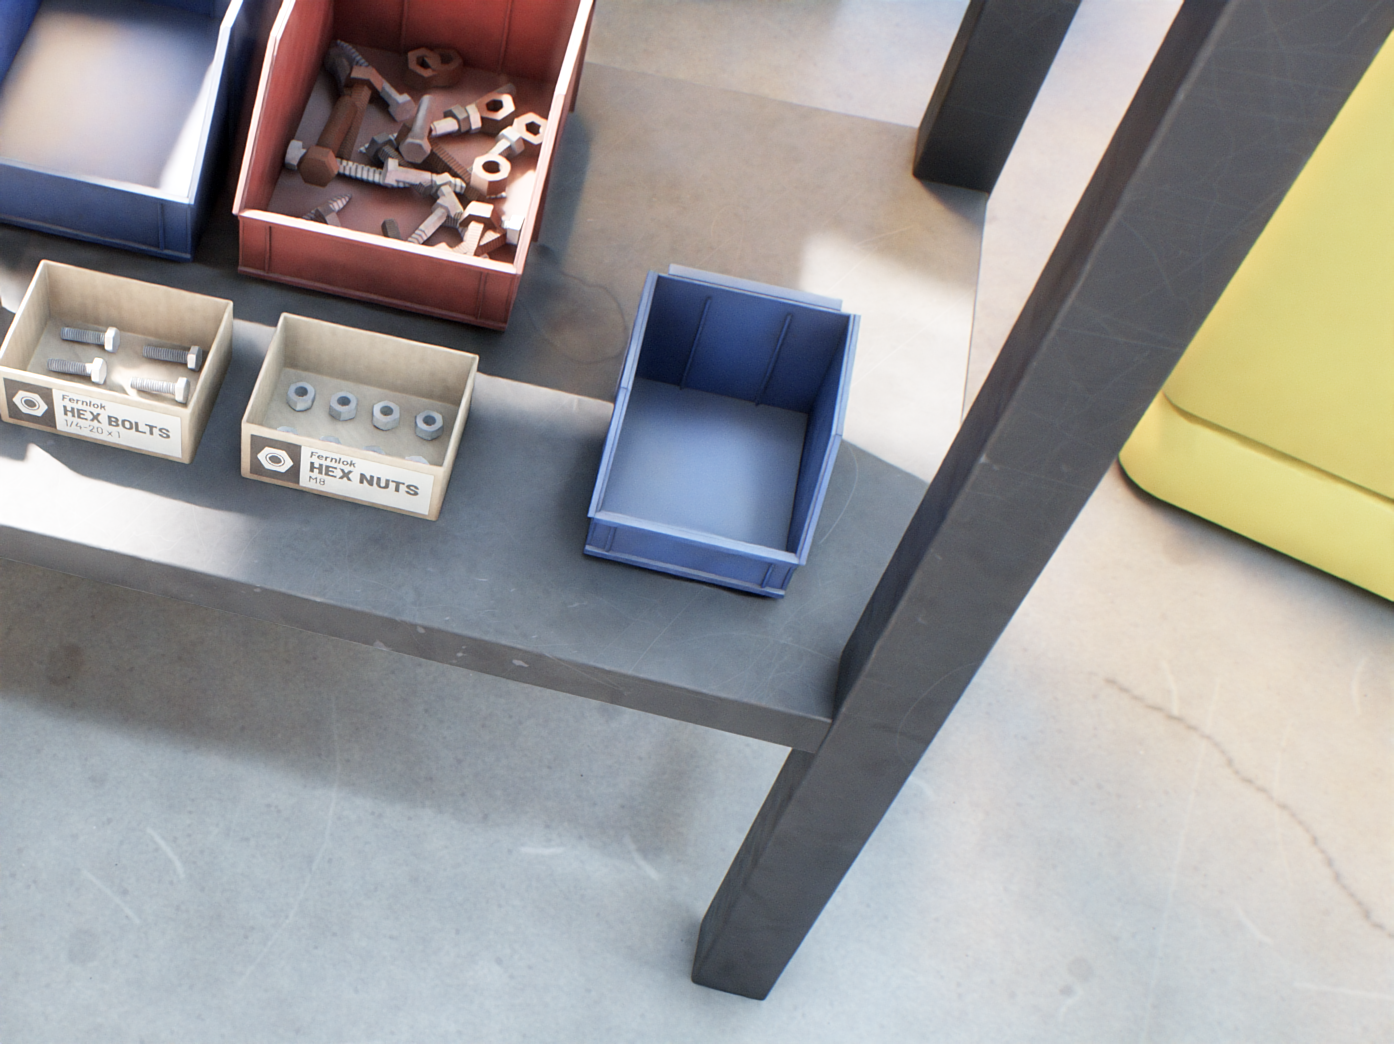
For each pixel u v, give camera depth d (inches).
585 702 47.90
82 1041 43.06
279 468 35.83
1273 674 48.70
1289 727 47.89
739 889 39.94
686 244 39.75
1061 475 27.09
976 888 45.43
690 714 34.85
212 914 44.72
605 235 39.84
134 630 48.76
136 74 41.69
